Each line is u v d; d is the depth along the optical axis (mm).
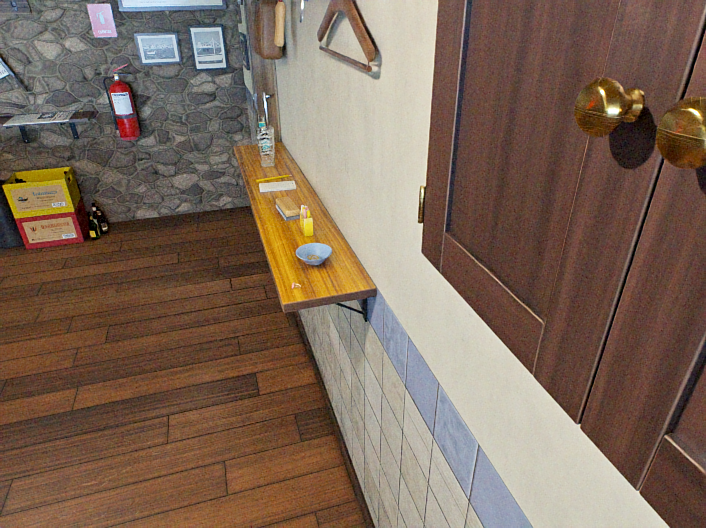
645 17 275
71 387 2388
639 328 313
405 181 923
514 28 399
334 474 1943
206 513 1804
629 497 483
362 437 1644
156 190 4074
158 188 4071
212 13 3586
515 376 652
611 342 338
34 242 3665
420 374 1005
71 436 2125
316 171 1705
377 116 1017
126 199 4038
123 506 1833
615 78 301
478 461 803
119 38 3492
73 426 2173
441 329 866
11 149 3625
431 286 880
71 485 1913
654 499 323
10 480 1936
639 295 309
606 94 273
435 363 917
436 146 553
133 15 3451
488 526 804
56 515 1804
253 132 3796
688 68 256
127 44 3523
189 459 2013
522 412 649
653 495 323
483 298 503
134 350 2629
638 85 286
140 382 2413
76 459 2020
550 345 406
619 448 347
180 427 2161
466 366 791
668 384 298
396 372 1163
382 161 1030
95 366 2520
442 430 935
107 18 3413
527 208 419
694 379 288
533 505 658
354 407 1696
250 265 3425
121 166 3905
